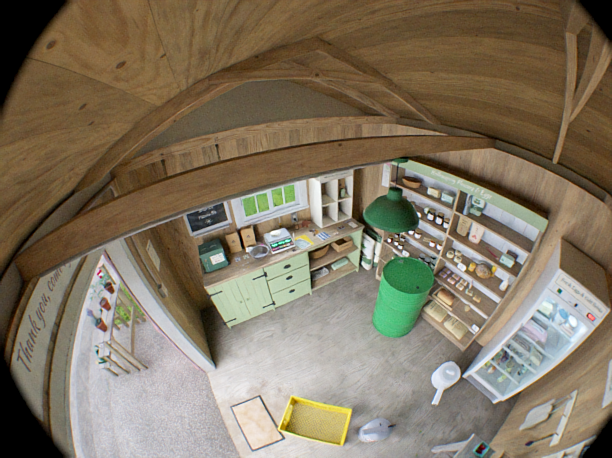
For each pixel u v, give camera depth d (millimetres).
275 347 2384
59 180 300
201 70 591
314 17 488
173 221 2103
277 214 2855
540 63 331
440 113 1649
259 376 2032
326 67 1451
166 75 394
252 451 1239
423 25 553
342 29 799
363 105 2450
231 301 2356
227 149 2120
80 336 1760
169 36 199
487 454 568
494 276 1789
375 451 1253
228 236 2441
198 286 2642
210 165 483
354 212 3663
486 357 1424
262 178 567
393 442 1311
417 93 1414
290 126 1790
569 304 704
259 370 2100
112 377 1473
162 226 2042
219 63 642
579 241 888
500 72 586
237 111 1974
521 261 1497
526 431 600
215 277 2199
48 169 184
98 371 1430
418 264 2323
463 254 2141
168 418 1329
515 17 219
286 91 2140
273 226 2918
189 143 1386
